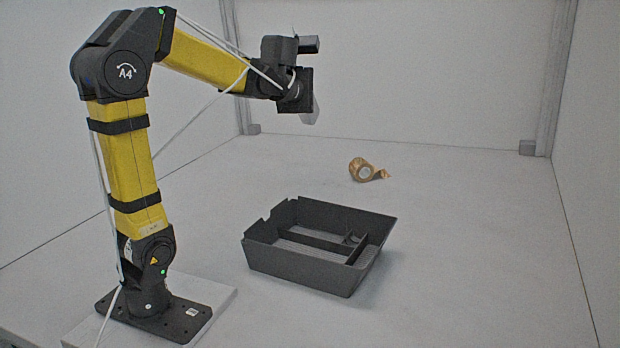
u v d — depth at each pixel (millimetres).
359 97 1291
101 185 542
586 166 682
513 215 824
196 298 640
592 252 591
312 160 1207
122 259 598
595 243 581
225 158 1288
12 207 808
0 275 776
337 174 1094
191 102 1261
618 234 489
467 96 1145
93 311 657
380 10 1155
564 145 900
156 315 586
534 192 907
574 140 800
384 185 1006
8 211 801
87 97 500
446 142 1225
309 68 836
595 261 571
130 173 522
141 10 476
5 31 764
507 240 745
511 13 1018
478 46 1081
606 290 510
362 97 1286
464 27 1077
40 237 866
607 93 602
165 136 1174
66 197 912
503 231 773
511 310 583
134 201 529
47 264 799
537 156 1090
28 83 812
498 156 1117
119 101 483
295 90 763
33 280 751
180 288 667
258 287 679
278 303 639
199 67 576
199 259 771
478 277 656
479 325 562
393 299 625
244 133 1520
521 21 1015
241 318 614
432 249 738
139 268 559
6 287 738
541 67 1036
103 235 889
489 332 549
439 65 1145
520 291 618
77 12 892
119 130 491
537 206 849
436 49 1131
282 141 1401
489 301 604
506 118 1123
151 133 1124
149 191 549
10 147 793
